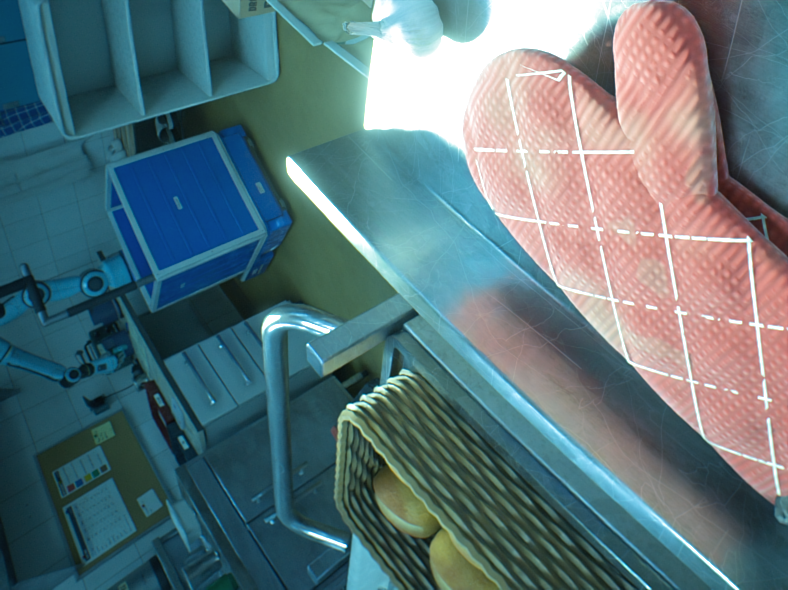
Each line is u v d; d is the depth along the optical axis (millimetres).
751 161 344
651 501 351
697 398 351
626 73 333
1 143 2925
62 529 2464
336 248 2697
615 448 378
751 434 326
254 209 2768
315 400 2582
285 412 661
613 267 366
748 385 321
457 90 494
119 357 2769
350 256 2626
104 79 2398
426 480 472
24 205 3160
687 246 330
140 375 2898
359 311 2711
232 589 1944
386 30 457
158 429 2941
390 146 575
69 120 2030
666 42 310
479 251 500
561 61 368
